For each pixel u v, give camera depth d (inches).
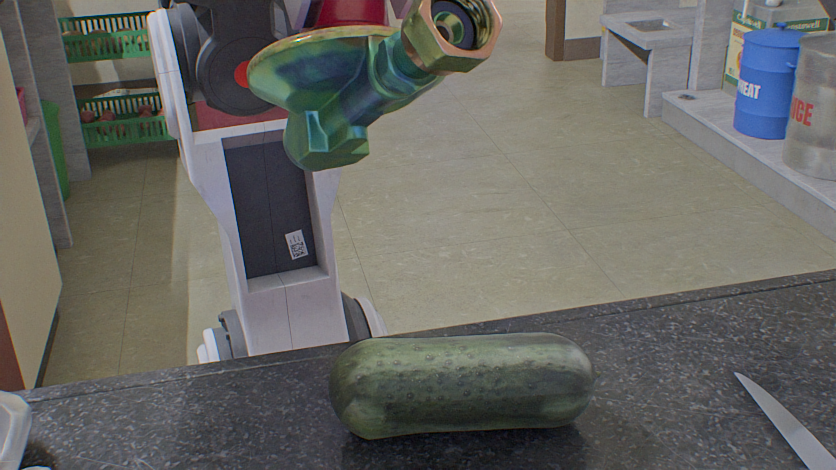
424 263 94.66
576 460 18.43
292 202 36.84
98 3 139.77
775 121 109.97
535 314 23.51
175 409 20.42
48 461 18.97
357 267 94.39
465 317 84.82
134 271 95.33
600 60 160.12
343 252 97.54
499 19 10.27
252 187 36.20
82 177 118.27
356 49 11.56
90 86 144.52
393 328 83.55
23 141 78.20
